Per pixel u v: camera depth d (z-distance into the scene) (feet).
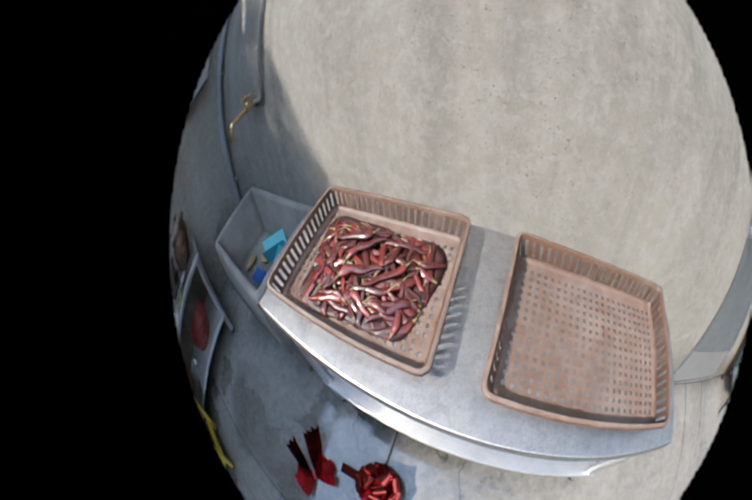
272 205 3.047
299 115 2.216
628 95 1.271
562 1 1.096
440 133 1.956
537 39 1.324
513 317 1.688
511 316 1.691
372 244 1.892
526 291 1.822
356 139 2.217
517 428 1.243
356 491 2.050
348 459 2.485
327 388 3.070
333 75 1.855
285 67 1.857
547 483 2.429
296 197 3.078
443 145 2.011
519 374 1.441
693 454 1.436
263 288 2.031
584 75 1.344
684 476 1.186
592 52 1.225
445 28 1.452
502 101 1.662
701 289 1.738
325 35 1.607
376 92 1.880
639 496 1.750
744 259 0.962
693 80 0.814
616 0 0.894
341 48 1.679
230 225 2.668
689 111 1.005
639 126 1.350
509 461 2.228
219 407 1.814
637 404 1.217
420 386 1.382
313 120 2.212
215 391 1.972
